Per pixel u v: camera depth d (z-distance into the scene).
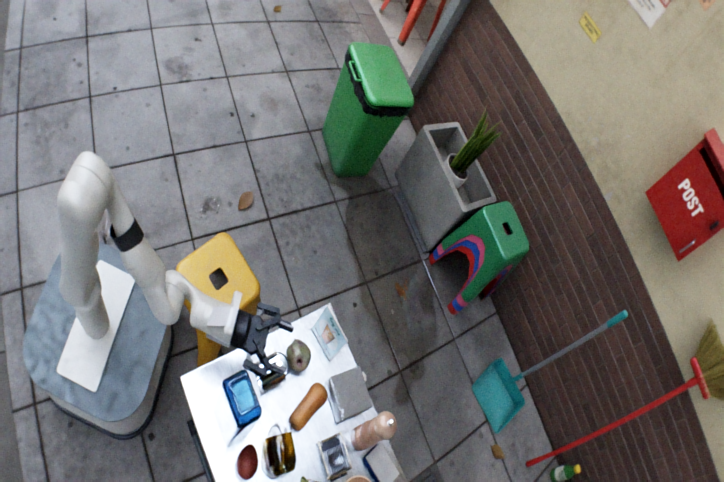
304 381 1.173
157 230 1.721
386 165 2.481
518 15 1.912
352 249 2.126
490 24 2.069
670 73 1.343
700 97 1.256
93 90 1.841
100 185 0.657
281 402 1.120
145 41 2.106
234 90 2.229
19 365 1.242
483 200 2.161
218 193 1.927
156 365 1.415
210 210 1.873
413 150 2.292
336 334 1.140
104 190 0.668
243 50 2.387
